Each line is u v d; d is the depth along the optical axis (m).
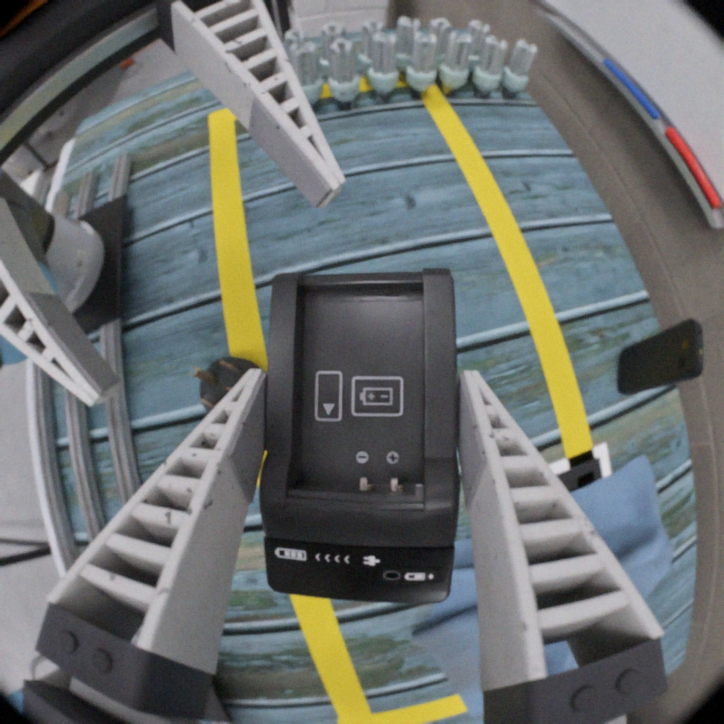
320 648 0.295
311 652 0.293
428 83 0.397
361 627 0.301
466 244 0.385
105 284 0.353
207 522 0.063
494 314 0.367
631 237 0.513
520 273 0.377
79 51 0.053
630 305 0.370
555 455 0.335
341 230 0.389
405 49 0.384
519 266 0.379
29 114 0.056
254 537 0.322
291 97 0.075
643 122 0.368
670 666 0.249
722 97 0.181
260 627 0.300
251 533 0.323
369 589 0.087
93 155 0.439
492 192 0.401
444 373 0.094
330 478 0.104
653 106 0.319
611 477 0.326
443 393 0.093
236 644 0.294
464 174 0.407
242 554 0.318
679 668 0.333
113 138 0.445
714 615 0.296
